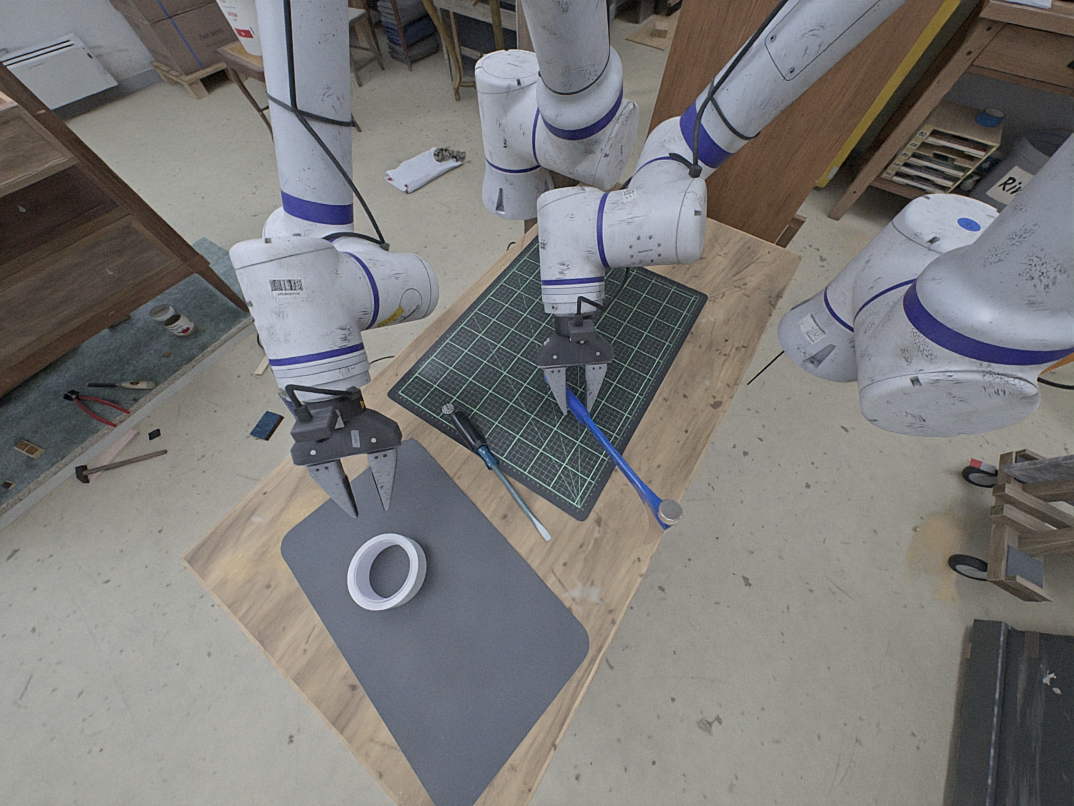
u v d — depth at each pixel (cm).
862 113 77.3
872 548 122.5
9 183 78.7
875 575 118.6
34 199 97.7
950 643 110.1
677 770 96.4
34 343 111.1
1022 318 35.9
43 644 108.3
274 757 97.0
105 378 143.3
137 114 249.4
